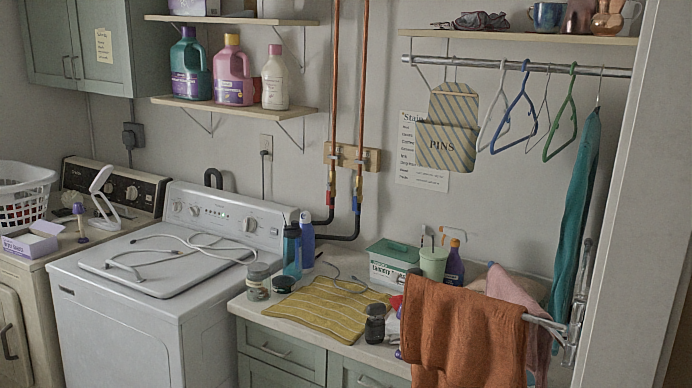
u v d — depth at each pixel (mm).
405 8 1849
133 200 2517
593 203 1699
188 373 1741
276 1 1895
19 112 2567
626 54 1549
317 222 2202
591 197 1651
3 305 2096
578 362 819
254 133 2336
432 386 1140
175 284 1805
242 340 1823
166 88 2337
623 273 748
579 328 916
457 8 1759
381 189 2082
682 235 699
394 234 2104
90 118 2881
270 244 2134
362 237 2185
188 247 2099
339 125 2105
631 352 770
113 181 2583
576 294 913
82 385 2068
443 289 1032
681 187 686
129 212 2514
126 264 1938
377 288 1904
